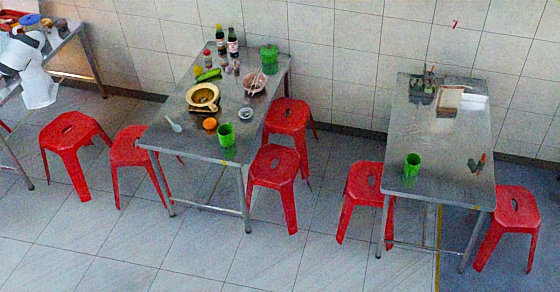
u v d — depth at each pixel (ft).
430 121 9.294
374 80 10.709
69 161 9.594
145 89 12.189
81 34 11.092
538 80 9.954
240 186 8.805
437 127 9.187
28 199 10.105
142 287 8.897
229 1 9.997
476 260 9.491
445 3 9.173
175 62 11.397
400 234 10.048
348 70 10.650
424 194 8.025
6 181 10.394
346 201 9.237
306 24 10.041
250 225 9.981
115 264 9.188
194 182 10.678
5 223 9.670
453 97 9.287
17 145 11.127
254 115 9.116
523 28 9.235
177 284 8.979
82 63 11.965
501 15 9.135
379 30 9.827
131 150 9.489
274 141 11.704
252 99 9.430
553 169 11.547
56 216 9.853
